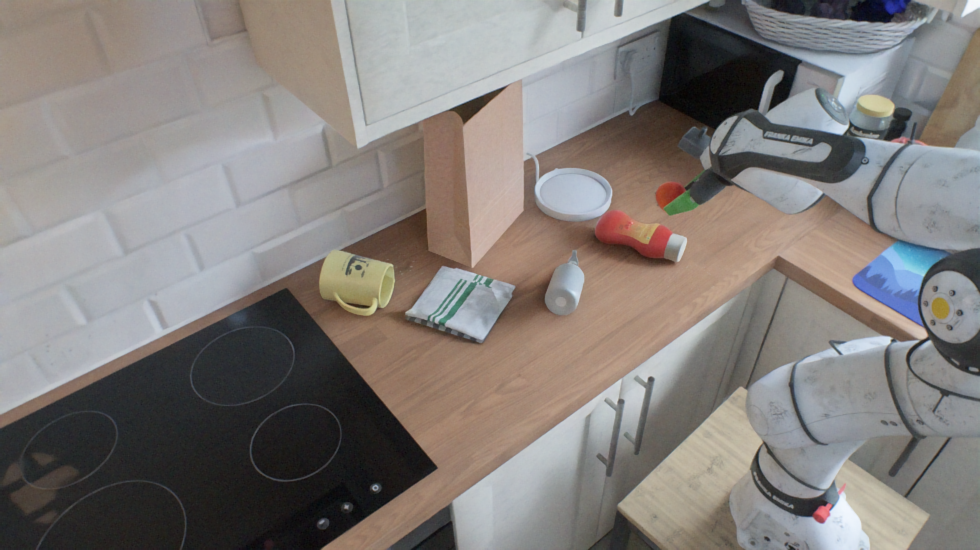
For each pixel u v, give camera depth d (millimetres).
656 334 1294
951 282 650
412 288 1392
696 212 1551
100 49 994
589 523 1670
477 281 1396
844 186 818
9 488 1080
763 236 1488
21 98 964
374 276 1297
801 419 890
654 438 1658
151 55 1040
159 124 1105
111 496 1067
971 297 632
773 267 1468
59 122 1012
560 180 1619
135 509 1051
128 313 1247
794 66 1515
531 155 1694
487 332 1296
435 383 1220
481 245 1434
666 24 1786
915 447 1413
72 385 1230
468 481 1098
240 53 1124
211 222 1258
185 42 1061
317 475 1088
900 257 1430
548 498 1429
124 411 1181
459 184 1329
